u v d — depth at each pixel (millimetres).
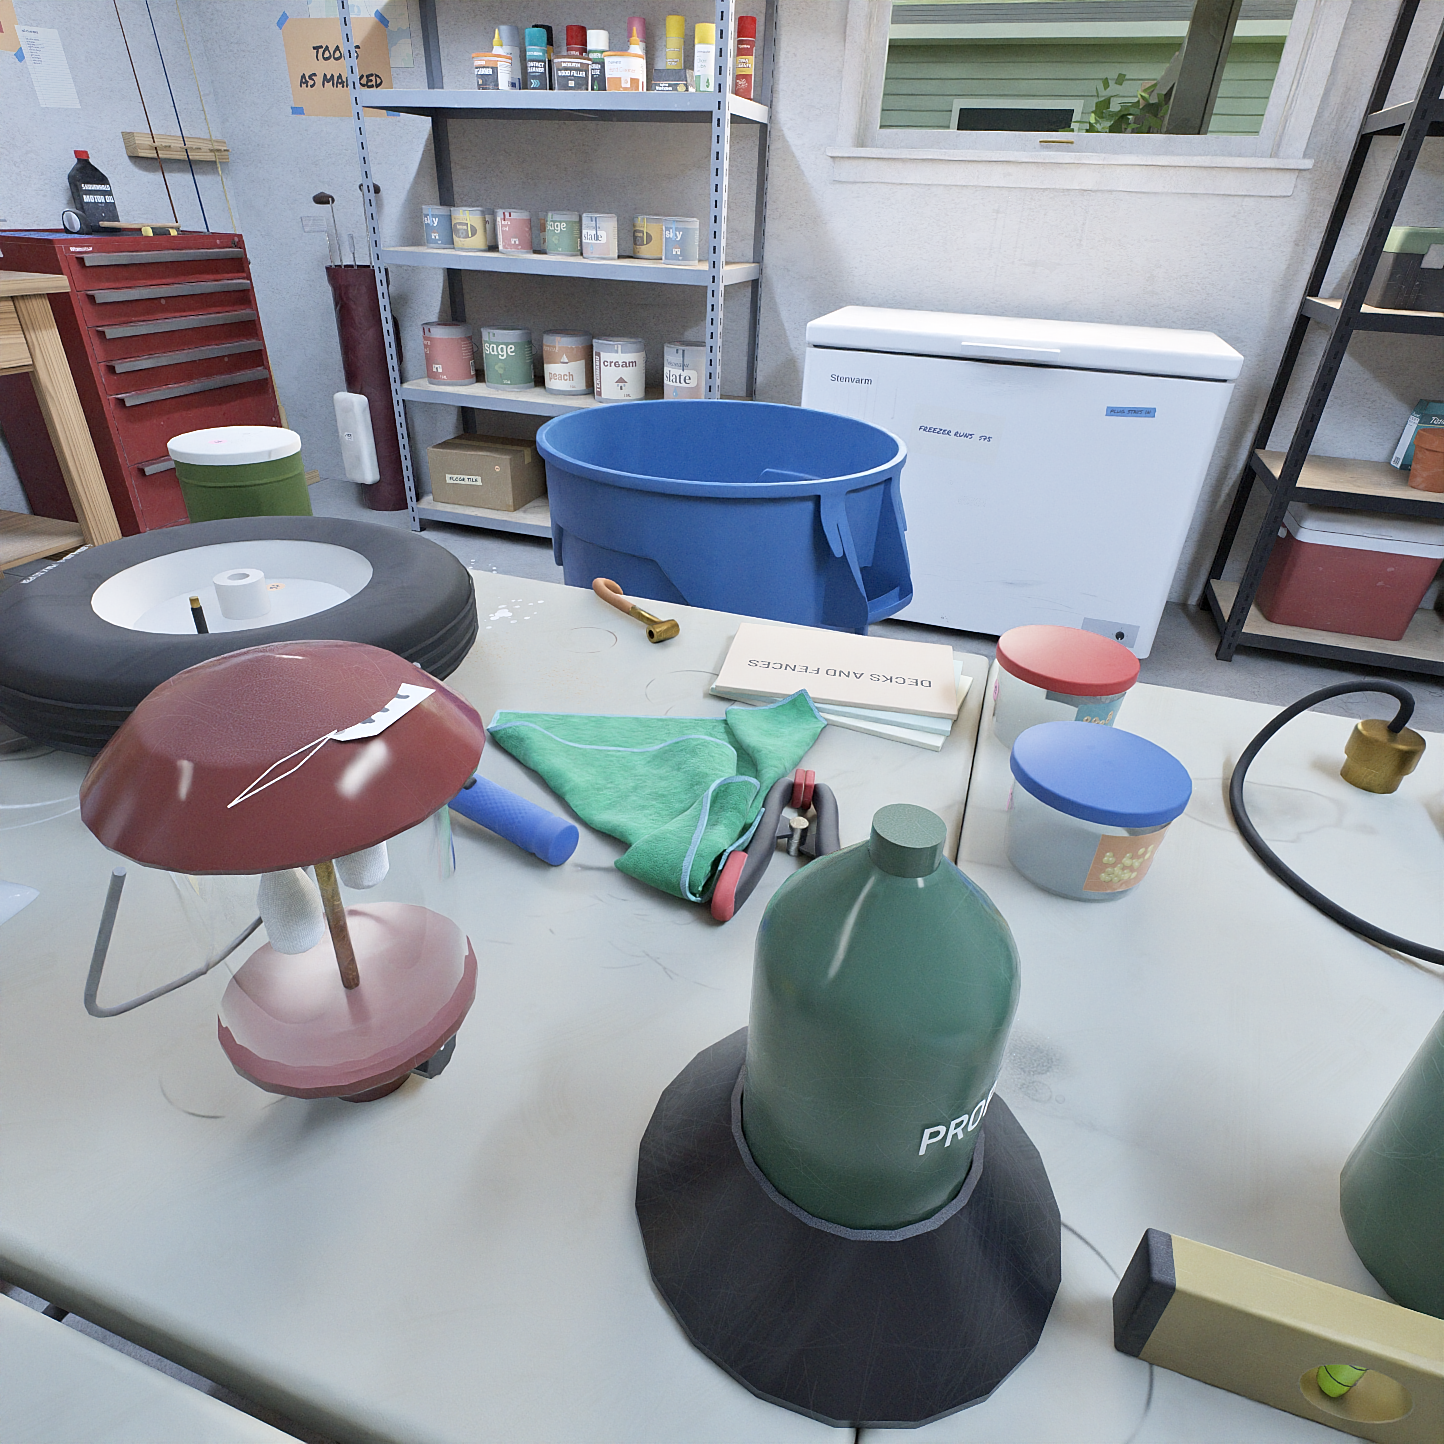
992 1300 344
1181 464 2279
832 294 2940
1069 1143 430
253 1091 439
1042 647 728
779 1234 344
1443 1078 343
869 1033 291
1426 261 2170
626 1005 494
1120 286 2673
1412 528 2422
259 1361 340
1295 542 2546
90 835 604
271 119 3273
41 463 2830
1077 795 544
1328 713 2391
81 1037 462
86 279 2517
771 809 617
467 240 2906
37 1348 340
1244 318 2612
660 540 1319
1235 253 2547
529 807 597
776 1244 343
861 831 639
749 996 503
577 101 2505
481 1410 328
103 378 2619
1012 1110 445
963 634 2750
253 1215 386
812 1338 331
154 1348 364
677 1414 329
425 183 3201
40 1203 387
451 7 2904
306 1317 352
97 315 2566
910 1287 334
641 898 569
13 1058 450
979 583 2593
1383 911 584
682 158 2893
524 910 556
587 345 3039
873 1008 291
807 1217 343
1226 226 2525
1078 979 523
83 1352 339
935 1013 290
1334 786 712
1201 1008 507
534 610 955
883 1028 290
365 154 2767
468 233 2897
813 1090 313
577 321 3259
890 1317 331
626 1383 337
